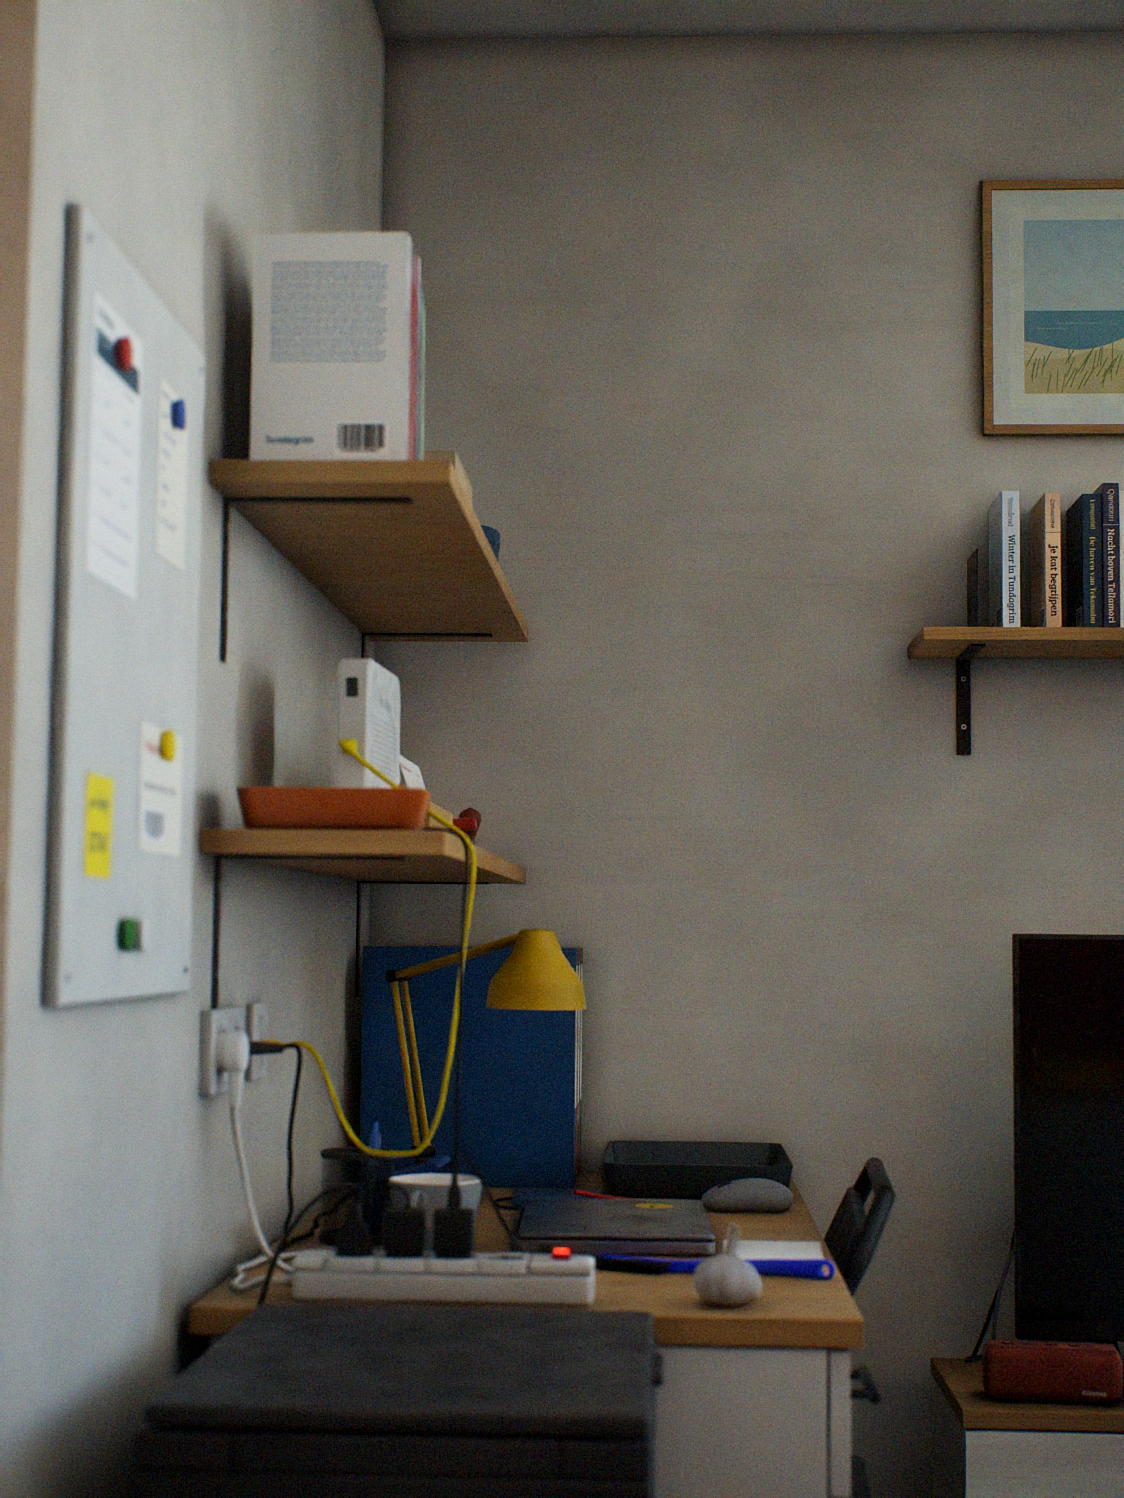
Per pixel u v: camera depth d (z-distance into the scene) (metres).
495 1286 1.984
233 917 2.213
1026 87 3.261
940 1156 3.131
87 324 1.608
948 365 3.231
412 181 3.300
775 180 3.270
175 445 1.889
